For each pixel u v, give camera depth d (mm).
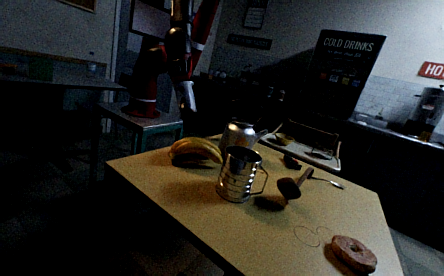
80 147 2017
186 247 1225
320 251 445
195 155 758
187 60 672
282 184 570
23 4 1554
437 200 1780
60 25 1778
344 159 2138
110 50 2194
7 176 1418
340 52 2103
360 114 2392
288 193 573
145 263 1072
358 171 2081
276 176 755
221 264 373
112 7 2062
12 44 1582
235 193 531
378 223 614
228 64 3462
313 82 2449
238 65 3360
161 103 3075
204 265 1142
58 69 1719
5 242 1002
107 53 2180
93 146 1149
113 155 2025
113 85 1639
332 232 519
